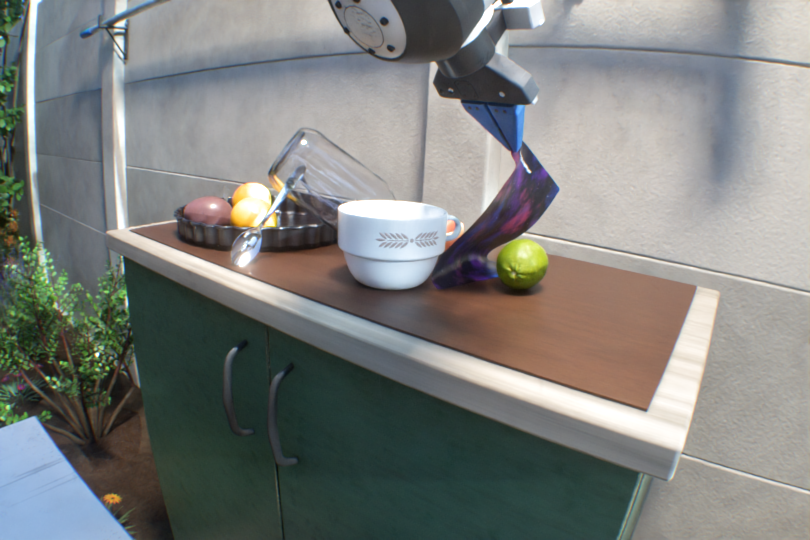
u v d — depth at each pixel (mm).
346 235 521
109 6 1570
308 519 578
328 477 532
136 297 761
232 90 1244
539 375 367
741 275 633
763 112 573
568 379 361
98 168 1913
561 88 747
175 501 865
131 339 1503
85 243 2165
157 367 762
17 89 2514
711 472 694
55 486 345
